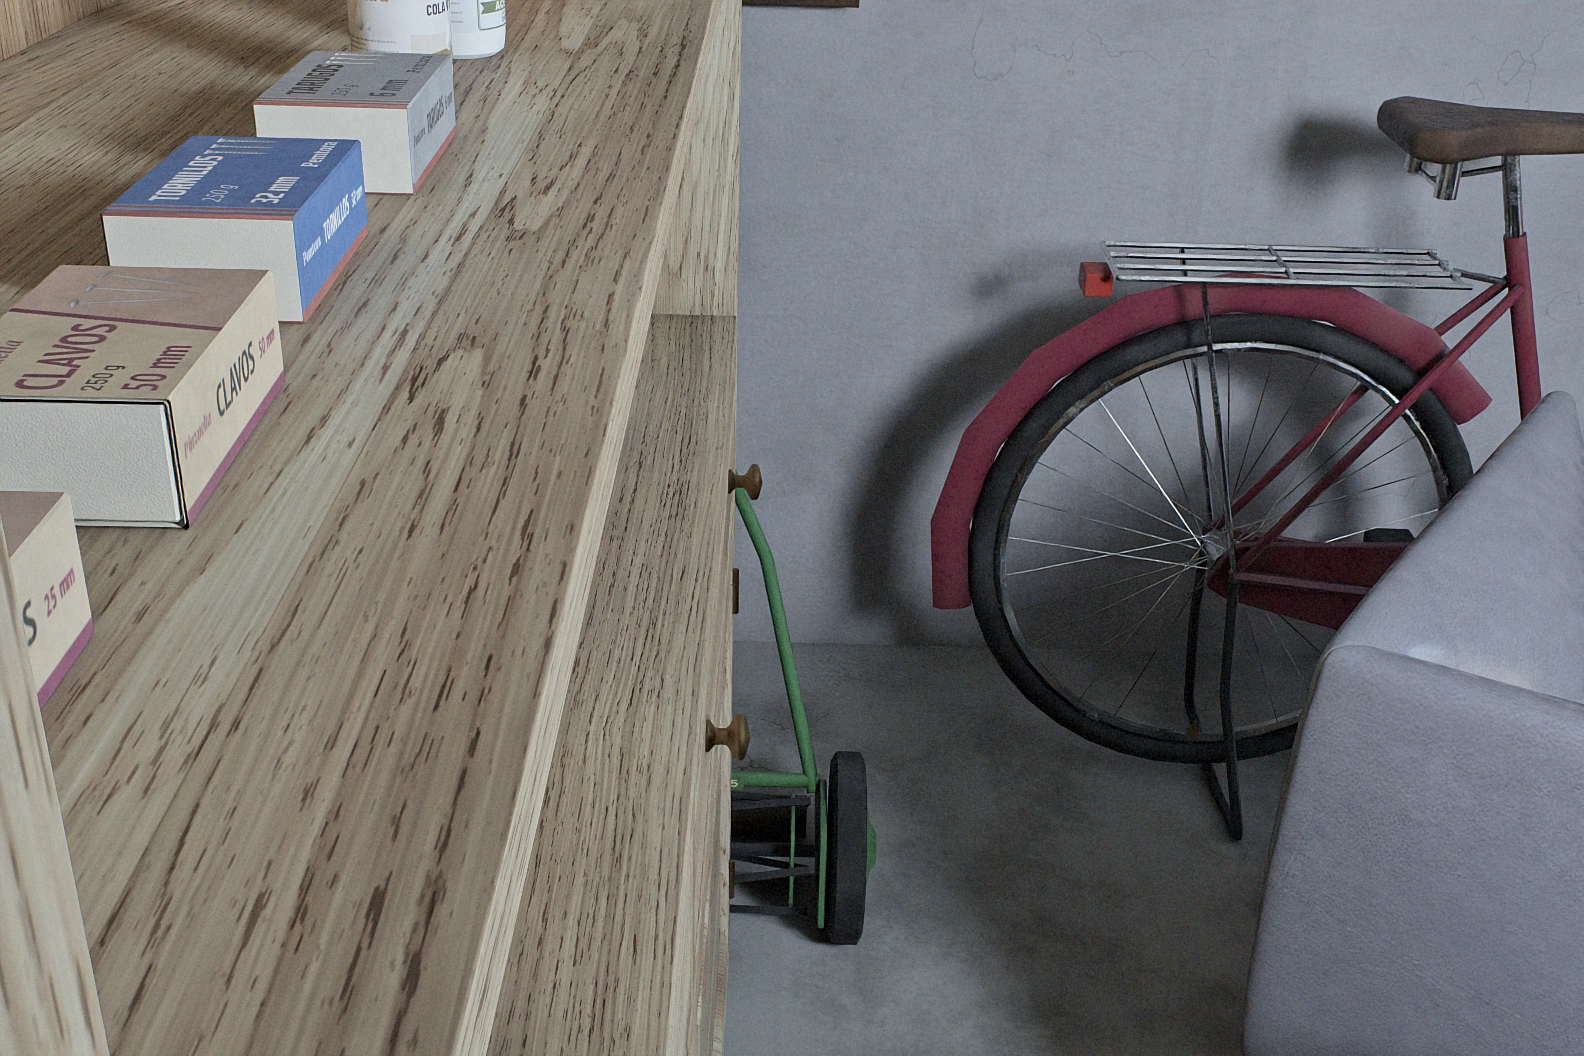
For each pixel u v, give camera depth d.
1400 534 2.461
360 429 0.439
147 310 0.420
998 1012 2.012
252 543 0.383
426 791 0.303
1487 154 1.985
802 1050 1.949
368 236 0.576
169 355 0.395
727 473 1.476
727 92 1.509
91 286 0.434
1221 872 2.254
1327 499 2.623
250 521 0.392
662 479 1.289
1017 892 2.206
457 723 0.322
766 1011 2.003
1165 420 2.564
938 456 2.591
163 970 0.261
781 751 2.470
